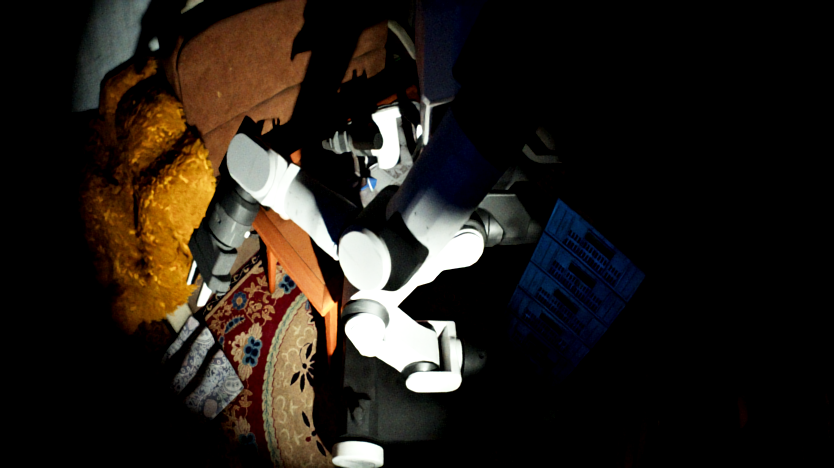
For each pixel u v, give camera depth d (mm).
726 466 450
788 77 437
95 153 815
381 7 1792
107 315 779
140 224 868
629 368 1250
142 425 890
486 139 303
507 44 254
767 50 601
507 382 1391
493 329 1557
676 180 1466
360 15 1664
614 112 1949
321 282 967
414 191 362
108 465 695
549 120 287
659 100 1865
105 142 965
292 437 1105
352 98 1929
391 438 1026
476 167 319
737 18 782
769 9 527
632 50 1923
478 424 1180
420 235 372
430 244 378
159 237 893
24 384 518
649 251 851
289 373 1261
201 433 1004
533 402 1340
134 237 906
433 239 374
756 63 744
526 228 667
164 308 1004
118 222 842
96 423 766
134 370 969
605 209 928
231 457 990
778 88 610
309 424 1152
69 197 651
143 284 887
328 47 1560
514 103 281
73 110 846
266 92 1344
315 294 933
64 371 580
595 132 276
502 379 1398
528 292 1200
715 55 1040
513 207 630
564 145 299
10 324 429
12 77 386
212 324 1302
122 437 787
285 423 1131
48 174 615
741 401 478
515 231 671
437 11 371
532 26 245
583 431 1259
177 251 995
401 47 2321
